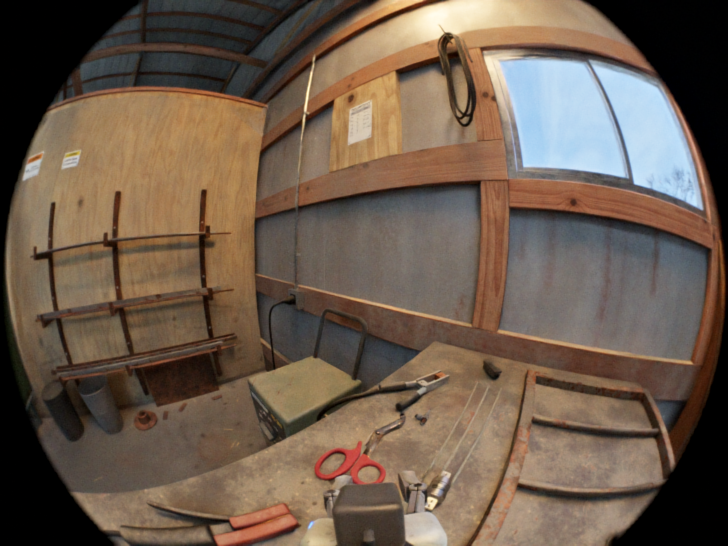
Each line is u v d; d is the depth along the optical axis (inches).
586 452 6.40
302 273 51.65
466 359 22.84
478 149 22.09
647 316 10.36
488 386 17.02
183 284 50.14
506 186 20.90
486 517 4.96
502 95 18.51
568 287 18.56
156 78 69.17
